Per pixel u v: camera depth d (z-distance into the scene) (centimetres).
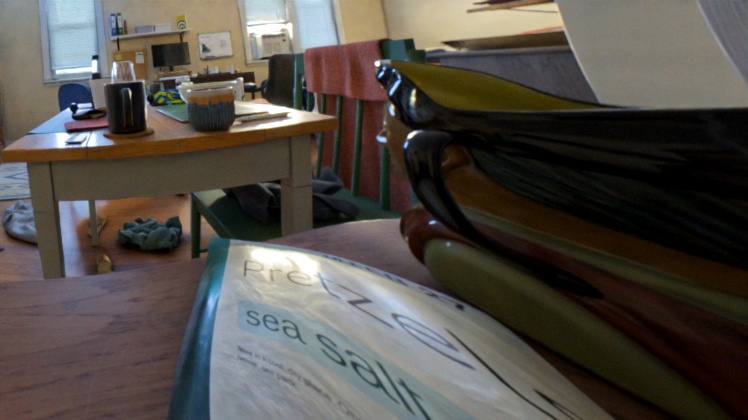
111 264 106.7
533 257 16.0
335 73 70.6
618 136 14.2
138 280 22.0
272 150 46.3
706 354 14.5
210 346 11.7
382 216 53.4
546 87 115.3
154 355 14.7
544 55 114.7
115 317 17.9
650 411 15.2
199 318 13.6
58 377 13.9
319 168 74.0
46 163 50.7
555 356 16.2
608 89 89.5
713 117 14.0
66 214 170.6
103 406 12.6
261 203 56.2
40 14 395.9
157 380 13.4
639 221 14.6
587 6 90.0
